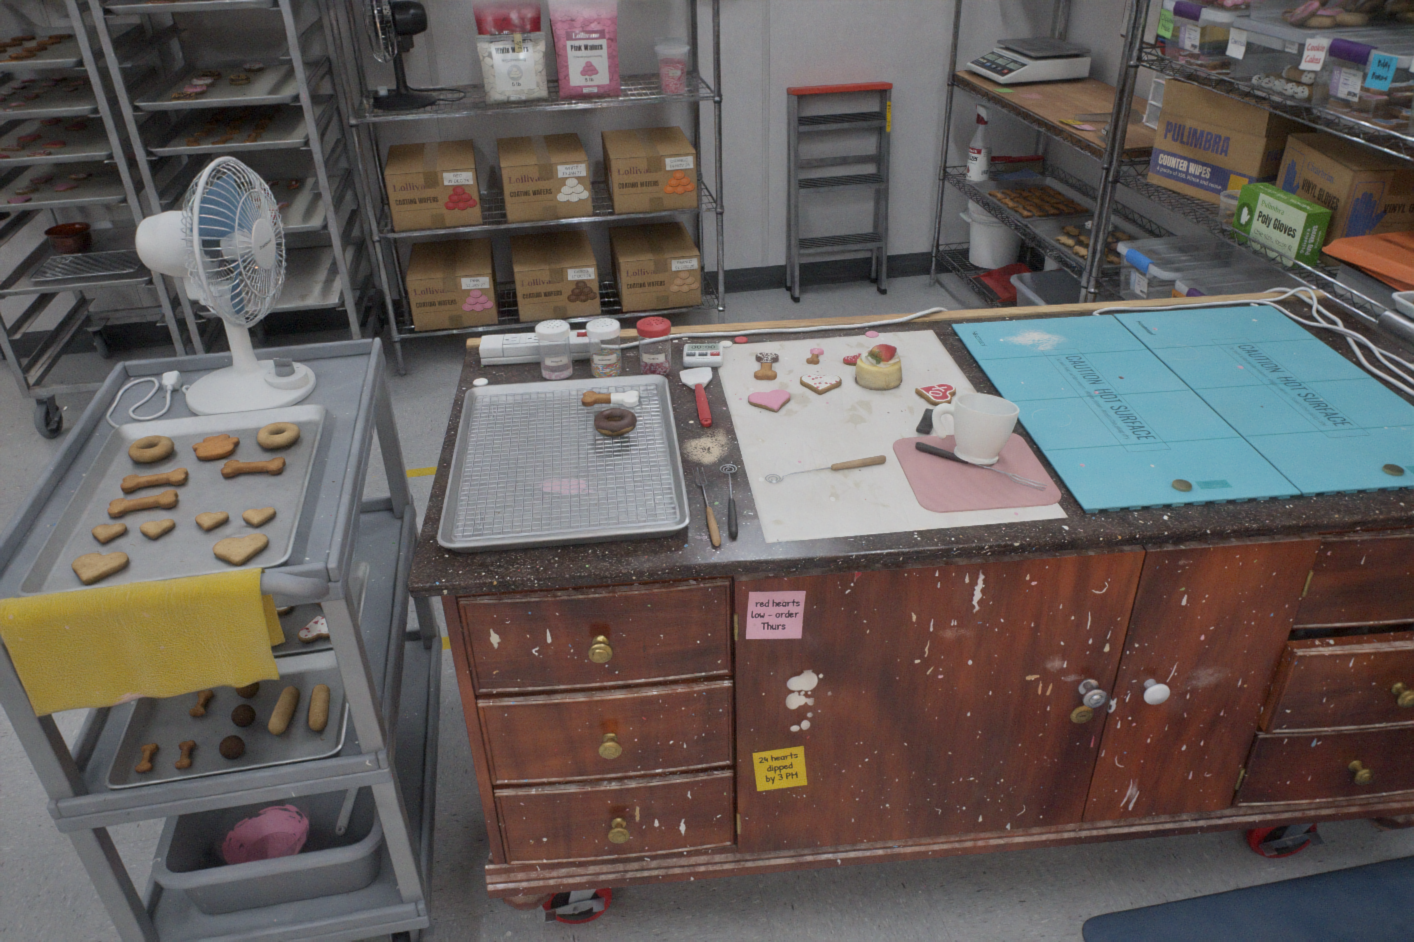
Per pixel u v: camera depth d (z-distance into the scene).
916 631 1.455
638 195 3.658
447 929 1.878
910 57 4.052
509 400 1.729
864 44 3.995
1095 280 3.130
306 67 3.531
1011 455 1.542
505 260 4.166
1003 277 4.077
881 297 4.331
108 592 1.228
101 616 1.226
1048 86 3.705
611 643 1.426
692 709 1.507
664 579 1.354
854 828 1.658
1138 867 1.956
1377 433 1.562
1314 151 2.385
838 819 1.644
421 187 3.515
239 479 1.575
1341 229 2.297
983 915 1.878
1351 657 1.529
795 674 1.476
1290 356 1.790
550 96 3.579
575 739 1.514
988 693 1.530
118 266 3.369
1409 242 2.156
